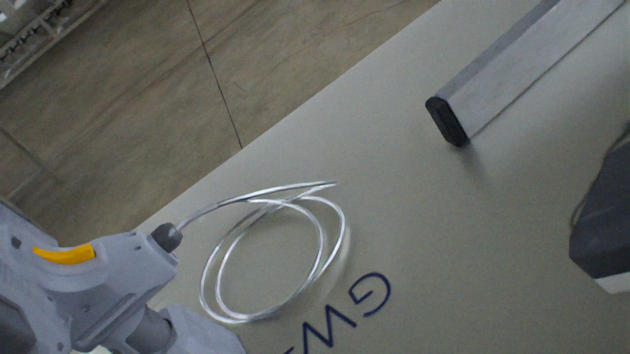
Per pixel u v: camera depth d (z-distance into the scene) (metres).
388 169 0.581
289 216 0.619
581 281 0.390
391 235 0.516
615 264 0.072
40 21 6.251
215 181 0.760
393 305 0.462
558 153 0.476
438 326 0.427
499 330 0.399
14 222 0.421
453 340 0.413
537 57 0.538
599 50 0.531
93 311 0.398
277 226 0.618
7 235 0.388
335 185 0.556
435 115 0.528
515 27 0.535
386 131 0.627
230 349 0.486
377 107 0.668
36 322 0.344
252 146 0.770
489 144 0.526
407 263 0.484
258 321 0.535
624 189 0.074
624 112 0.466
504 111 0.545
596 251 0.073
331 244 0.552
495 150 0.517
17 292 0.345
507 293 0.414
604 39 0.537
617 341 0.350
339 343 0.466
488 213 0.473
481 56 0.533
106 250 0.421
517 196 0.469
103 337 0.417
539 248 0.425
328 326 0.484
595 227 0.073
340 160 0.637
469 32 0.669
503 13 0.657
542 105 0.523
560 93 0.521
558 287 0.396
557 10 0.527
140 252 0.410
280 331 0.511
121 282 0.402
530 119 0.520
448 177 0.526
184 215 0.744
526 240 0.436
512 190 0.476
